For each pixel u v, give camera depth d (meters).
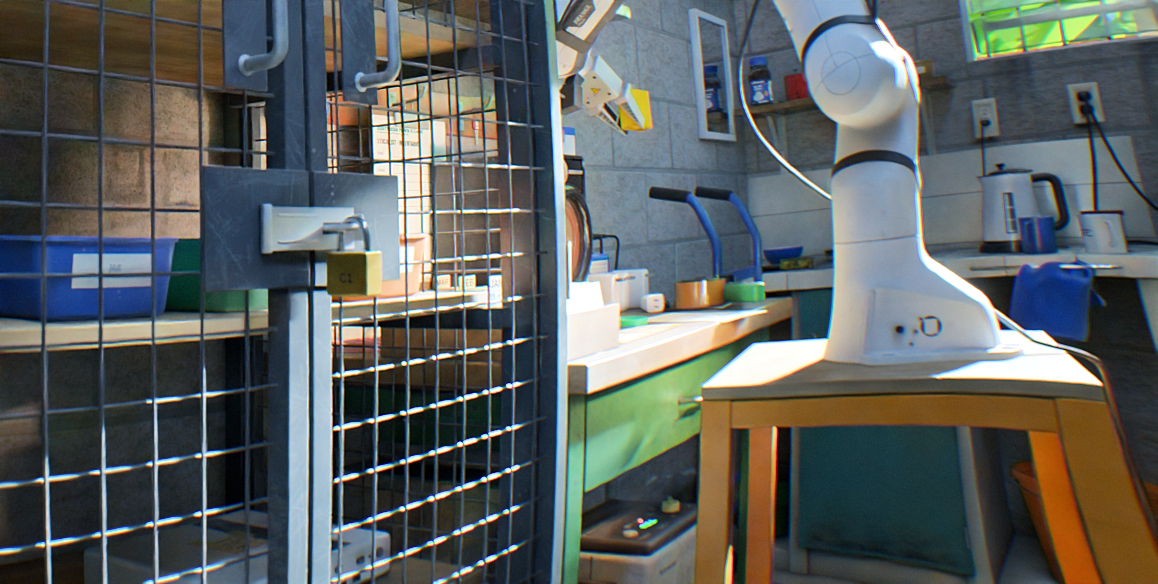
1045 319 1.981
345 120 1.796
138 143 0.810
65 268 0.899
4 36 1.203
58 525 1.304
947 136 2.692
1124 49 2.366
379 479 1.736
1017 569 2.145
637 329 1.511
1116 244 1.981
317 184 0.913
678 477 2.577
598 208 2.413
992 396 0.812
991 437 2.356
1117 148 2.336
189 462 1.470
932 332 0.953
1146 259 1.917
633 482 2.382
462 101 2.044
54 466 1.321
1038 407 0.789
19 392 1.312
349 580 1.097
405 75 1.354
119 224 1.470
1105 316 2.312
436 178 1.845
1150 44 2.326
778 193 3.090
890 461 2.230
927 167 2.713
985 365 0.873
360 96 0.975
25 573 1.191
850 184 1.057
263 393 1.591
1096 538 0.753
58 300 0.892
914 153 1.048
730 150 3.120
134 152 1.511
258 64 0.865
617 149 2.528
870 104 1.011
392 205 0.977
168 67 1.407
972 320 0.933
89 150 1.459
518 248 1.210
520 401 1.166
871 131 1.096
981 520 2.076
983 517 2.097
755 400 0.962
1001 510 2.292
